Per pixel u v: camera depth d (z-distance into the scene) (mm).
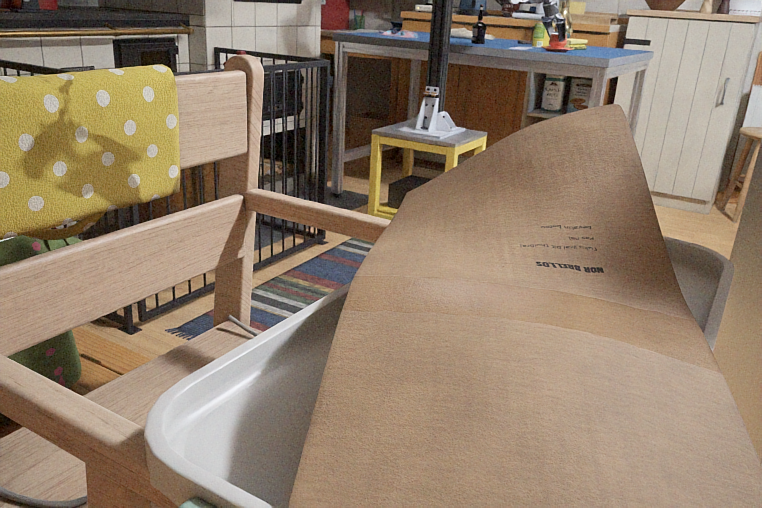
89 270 623
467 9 3677
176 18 2674
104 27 2424
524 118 3647
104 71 583
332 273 2449
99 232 2617
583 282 405
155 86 620
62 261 596
